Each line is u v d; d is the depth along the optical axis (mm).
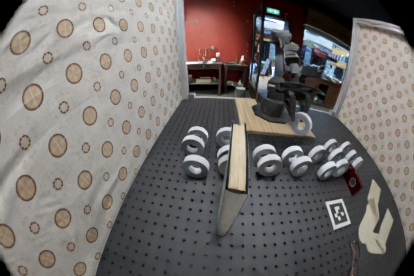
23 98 56
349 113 540
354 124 501
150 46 356
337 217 220
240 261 200
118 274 163
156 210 292
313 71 228
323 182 315
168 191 334
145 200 312
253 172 372
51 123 113
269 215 270
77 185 167
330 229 203
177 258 210
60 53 94
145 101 395
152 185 347
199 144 391
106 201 242
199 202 310
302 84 302
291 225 242
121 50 236
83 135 183
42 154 100
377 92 265
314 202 273
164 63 487
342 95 561
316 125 573
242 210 288
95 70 182
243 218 273
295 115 346
